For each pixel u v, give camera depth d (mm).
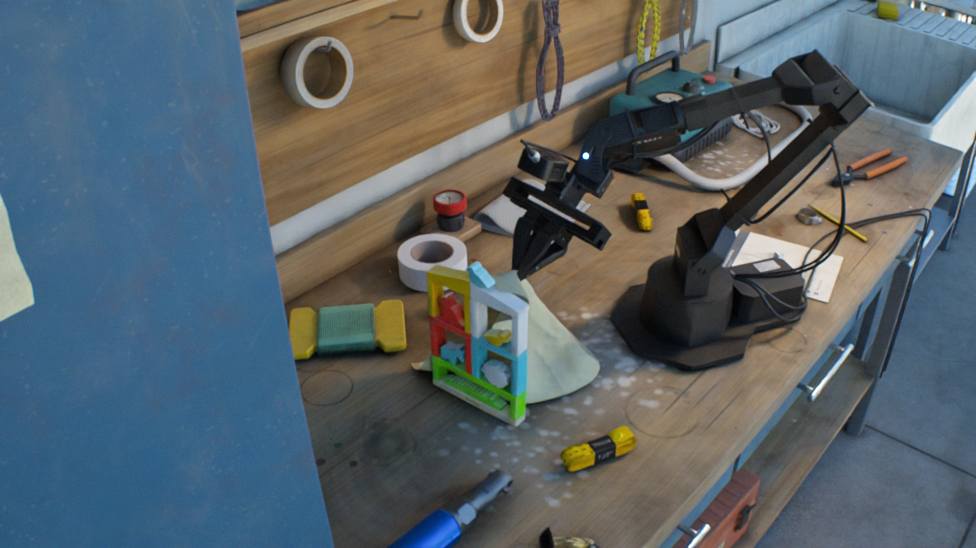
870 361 2087
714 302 1174
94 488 522
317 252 1348
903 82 2576
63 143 427
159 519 575
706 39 2110
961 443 2157
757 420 1096
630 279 1369
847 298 1307
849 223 1485
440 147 1507
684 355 1189
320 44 1151
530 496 1002
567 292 1344
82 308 472
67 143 429
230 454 608
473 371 1102
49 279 449
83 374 488
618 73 1853
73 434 496
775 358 1194
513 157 1644
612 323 1268
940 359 2459
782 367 1177
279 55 1154
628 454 1053
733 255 1413
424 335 1264
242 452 617
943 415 2255
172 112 472
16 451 467
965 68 2404
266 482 648
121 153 457
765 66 2271
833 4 2691
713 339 1211
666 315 1196
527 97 1610
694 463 1034
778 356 1197
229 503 625
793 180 1636
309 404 1145
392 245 1472
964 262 2900
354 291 1362
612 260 1415
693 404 1123
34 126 410
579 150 1756
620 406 1126
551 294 1341
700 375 1171
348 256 1405
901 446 2169
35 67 398
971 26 2562
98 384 499
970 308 2668
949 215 2899
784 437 1934
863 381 2080
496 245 1463
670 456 1047
